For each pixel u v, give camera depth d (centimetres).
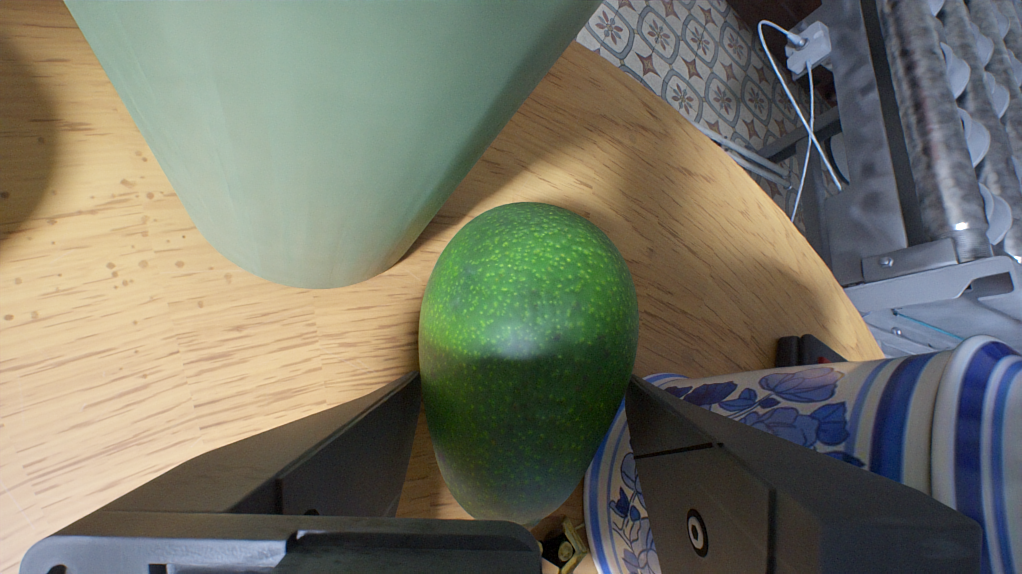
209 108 5.2
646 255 21.8
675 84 160.0
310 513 6.8
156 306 11.6
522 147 19.3
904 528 5.0
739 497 6.6
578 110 21.8
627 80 24.4
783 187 171.1
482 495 10.4
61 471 10.0
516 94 6.0
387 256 12.1
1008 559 7.2
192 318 11.9
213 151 6.2
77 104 11.8
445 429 10.8
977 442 8.1
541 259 10.4
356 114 5.0
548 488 10.4
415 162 6.5
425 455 14.2
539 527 15.6
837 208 64.9
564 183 20.1
